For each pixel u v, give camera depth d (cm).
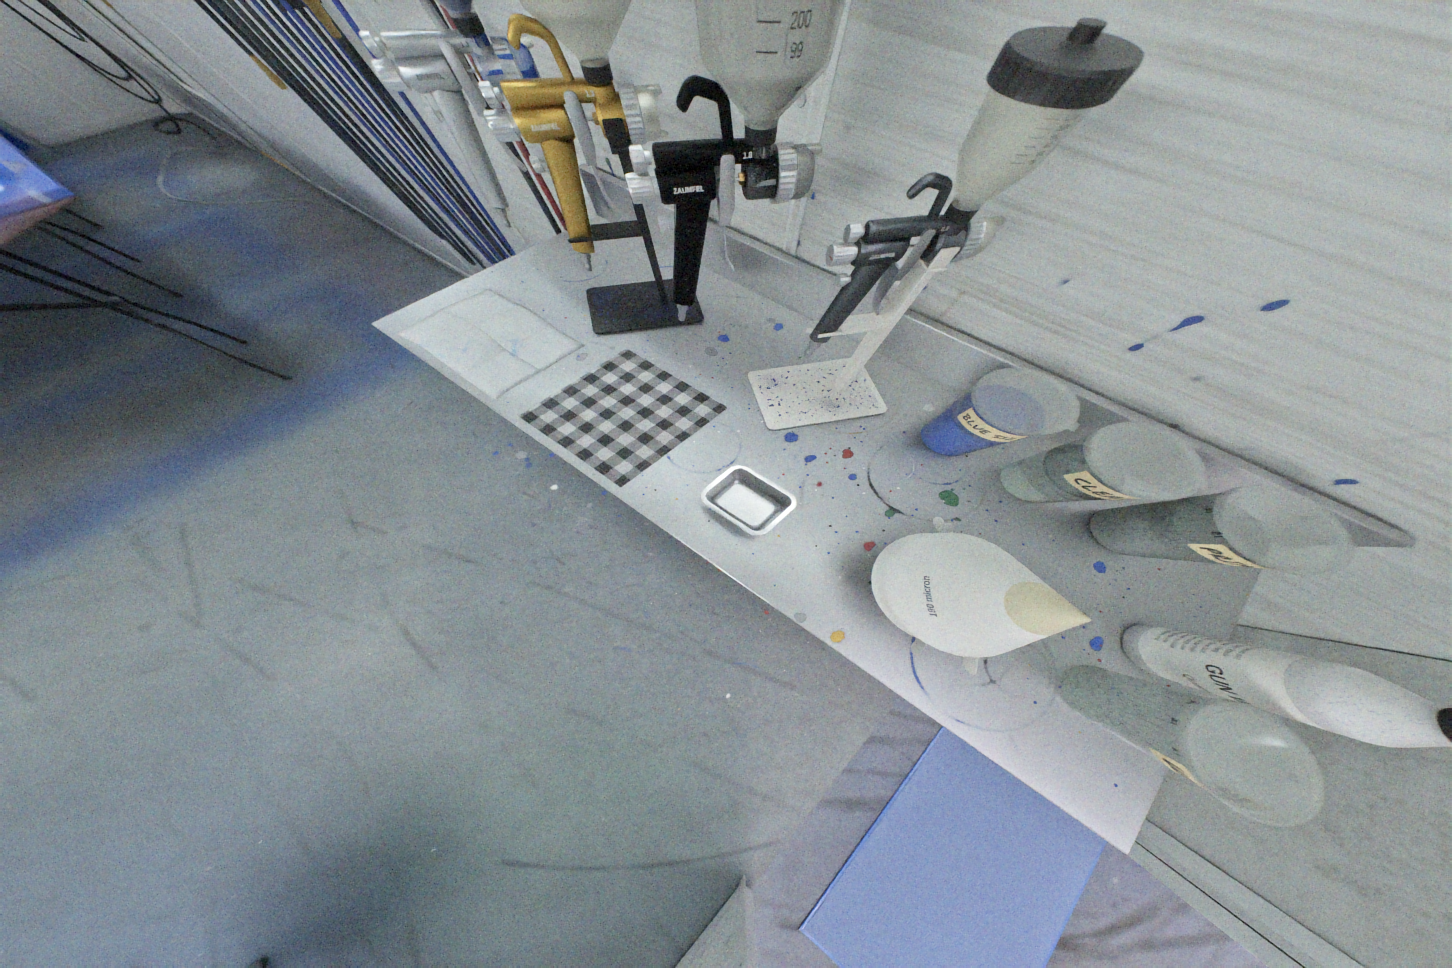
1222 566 36.8
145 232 183.7
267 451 134.8
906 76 25.1
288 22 67.1
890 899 88.0
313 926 84.8
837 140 31.0
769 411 42.8
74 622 110.2
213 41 98.7
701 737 101.0
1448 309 20.4
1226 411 31.6
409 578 117.1
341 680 105.2
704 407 43.5
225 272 172.9
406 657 107.9
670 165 22.9
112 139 217.5
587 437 41.5
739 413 43.4
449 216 94.5
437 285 171.7
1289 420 29.4
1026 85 13.7
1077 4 19.0
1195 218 23.0
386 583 116.4
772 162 23.8
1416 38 15.1
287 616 111.9
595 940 84.7
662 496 38.9
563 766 97.9
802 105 30.1
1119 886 90.0
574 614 113.5
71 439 135.4
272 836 91.1
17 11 176.9
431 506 127.1
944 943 85.1
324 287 169.9
